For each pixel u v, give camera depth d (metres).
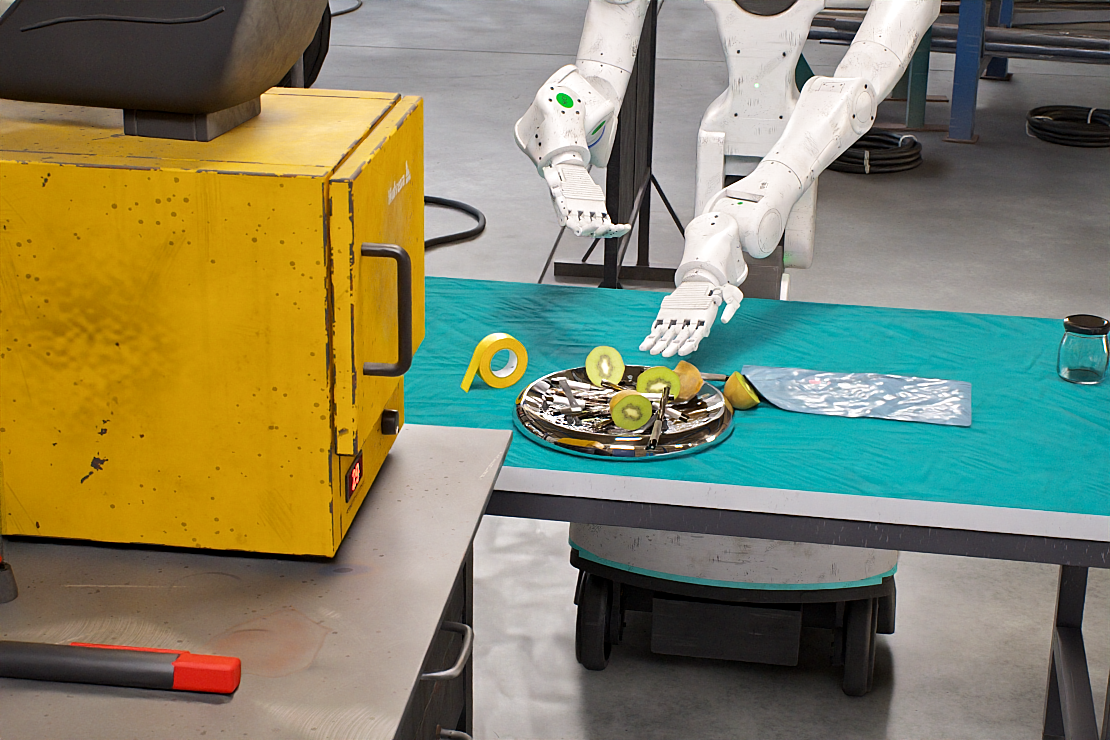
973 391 2.848
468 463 2.249
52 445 1.977
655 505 2.561
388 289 2.047
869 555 3.371
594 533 3.441
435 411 2.741
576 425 2.624
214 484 1.969
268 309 1.900
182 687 1.750
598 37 3.279
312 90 2.186
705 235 2.859
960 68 7.228
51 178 1.883
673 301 2.804
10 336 1.943
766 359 2.959
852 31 7.845
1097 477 2.565
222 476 1.965
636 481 2.543
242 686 1.771
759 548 3.345
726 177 3.441
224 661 1.753
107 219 1.890
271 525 1.977
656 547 3.387
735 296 2.752
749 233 2.891
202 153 1.920
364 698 1.754
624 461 2.588
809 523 2.533
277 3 1.901
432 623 1.888
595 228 2.779
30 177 1.885
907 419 2.732
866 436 2.682
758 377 2.881
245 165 1.880
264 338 1.911
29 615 1.890
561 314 3.137
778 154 2.991
